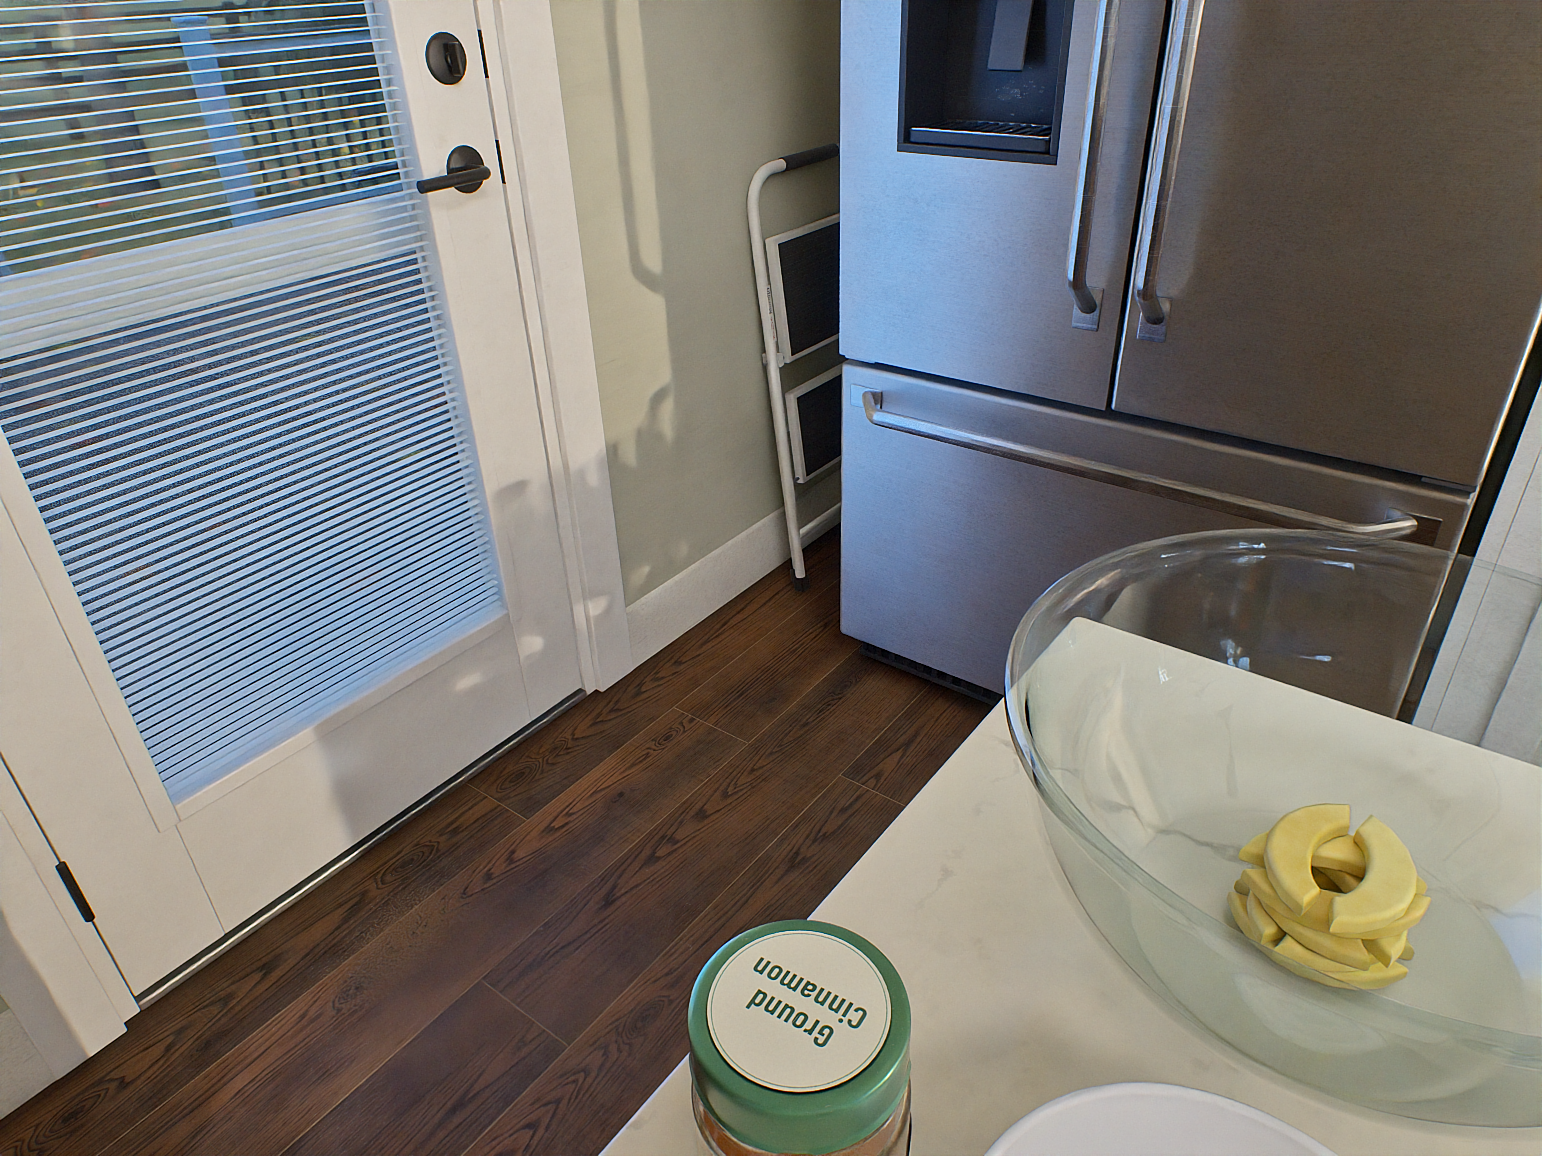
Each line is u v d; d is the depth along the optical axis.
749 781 1.800
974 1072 0.346
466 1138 1.274
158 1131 1.295
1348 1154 0.320
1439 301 1.170
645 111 1.697
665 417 1.963
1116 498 1.517
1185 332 1.353
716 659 2.111
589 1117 1.291
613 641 2.008
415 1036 1.396
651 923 1.544
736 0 1.789
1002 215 1.434
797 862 1.638
